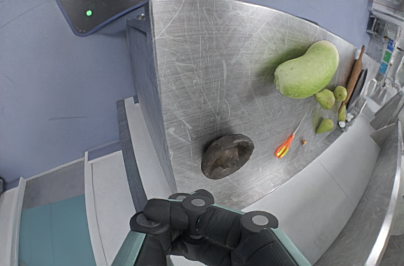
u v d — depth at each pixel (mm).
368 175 550
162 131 268
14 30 345
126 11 523
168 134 251
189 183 371
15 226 583
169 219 94
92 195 911
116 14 511
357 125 885
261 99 288
